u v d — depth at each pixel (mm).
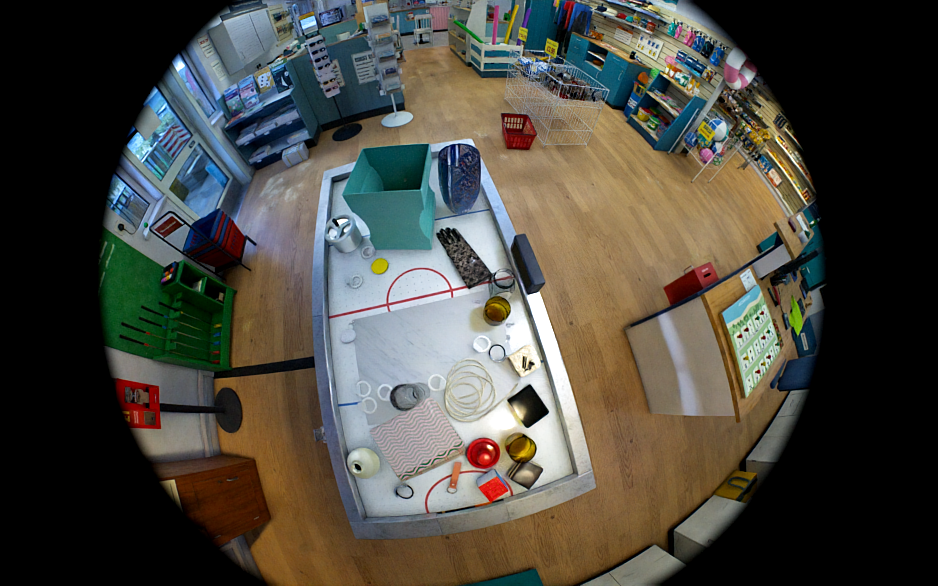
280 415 1236
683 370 956
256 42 1527
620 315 1527
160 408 602
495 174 2062
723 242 1830
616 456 1132
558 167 2128
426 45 4224
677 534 680
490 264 832
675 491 935
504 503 497
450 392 659
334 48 1608
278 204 1996
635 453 1123
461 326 746
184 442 754
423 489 541
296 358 1408
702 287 966
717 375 722
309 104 2096
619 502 982
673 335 1032
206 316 1377
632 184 2086
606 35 2458
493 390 659
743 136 2244
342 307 770
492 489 496
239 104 1582
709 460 981
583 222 1852
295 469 1087
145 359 678
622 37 2191
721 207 2076
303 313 1542
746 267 900
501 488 497
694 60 1314
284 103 1926
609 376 1359
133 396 410
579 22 2512
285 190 2075
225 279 1644
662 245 1778
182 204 1162
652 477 1025
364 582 735
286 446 1149
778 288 798
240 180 2108
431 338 730
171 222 882
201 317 1316
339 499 1031
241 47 1293
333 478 1092
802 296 762
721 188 2260
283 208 1968
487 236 879
